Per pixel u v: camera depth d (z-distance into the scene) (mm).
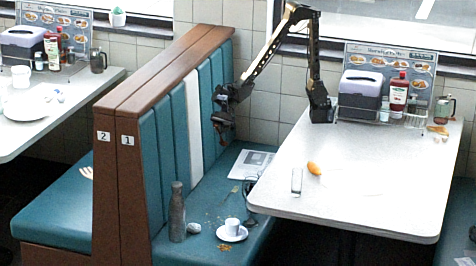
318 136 3585
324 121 3708
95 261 3384
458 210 3611
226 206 3592
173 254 3261
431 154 3452
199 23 4026
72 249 3411
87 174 3814
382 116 3640
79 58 4130
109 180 3195
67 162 4694
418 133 3639
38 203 3577
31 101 3784
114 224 3275
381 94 3743
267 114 4167
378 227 2912
